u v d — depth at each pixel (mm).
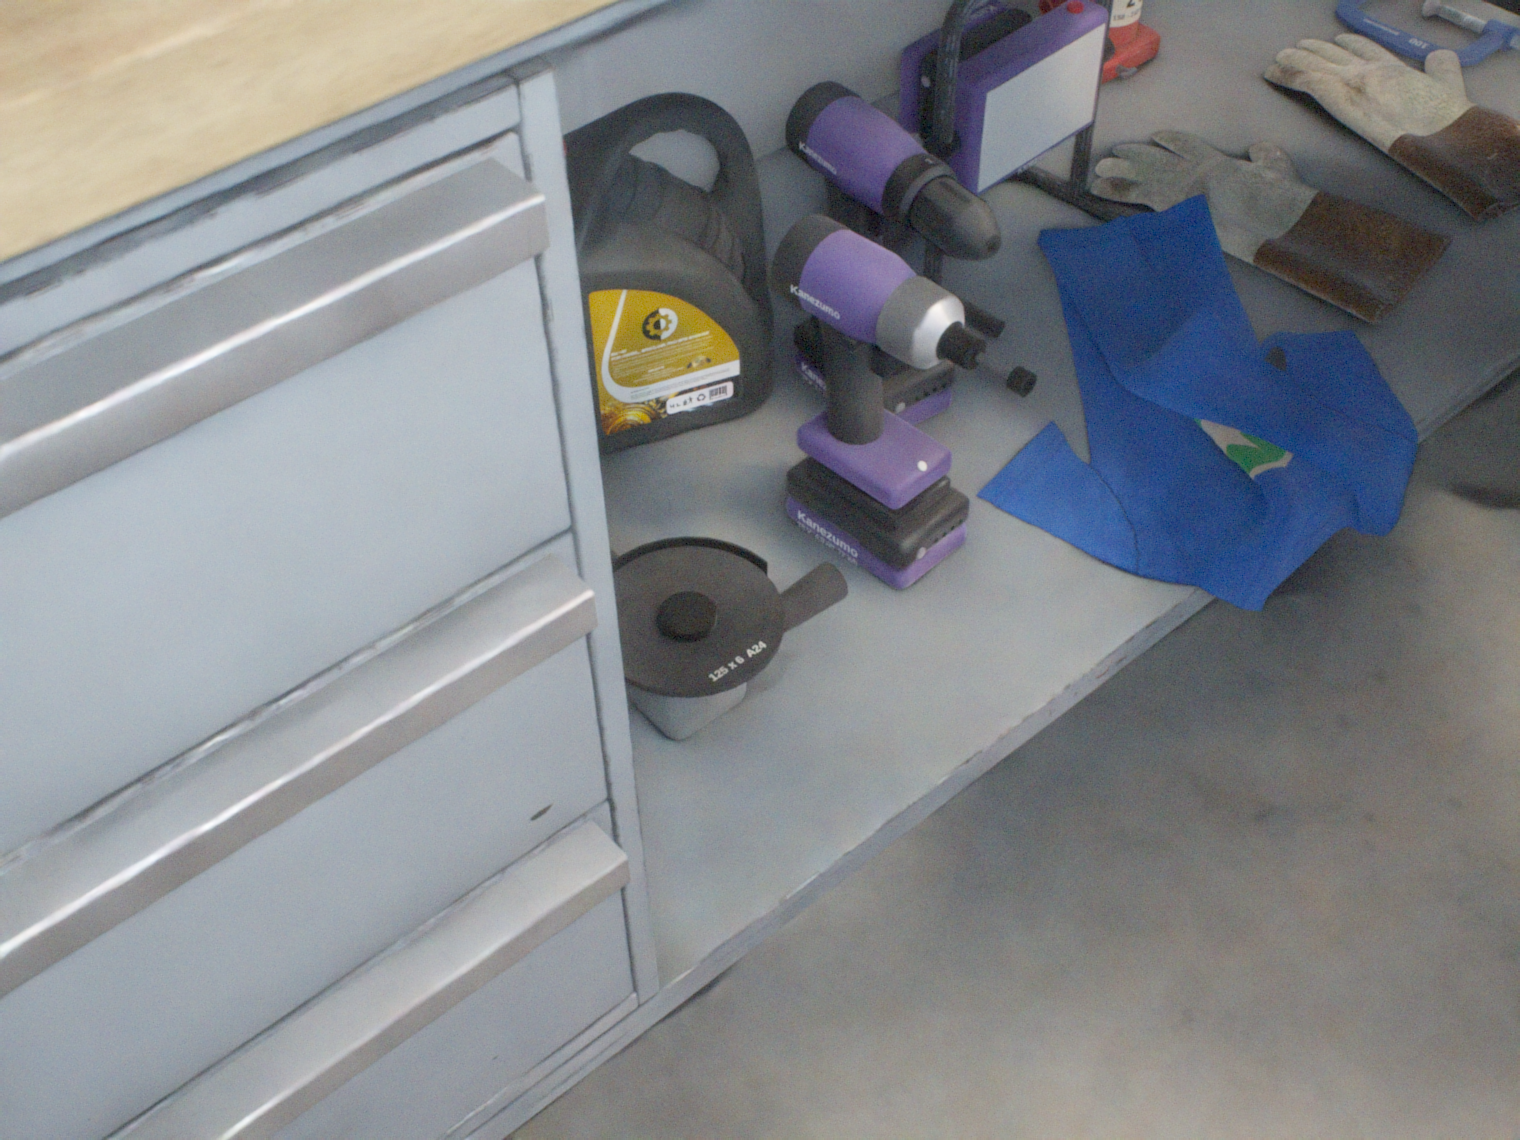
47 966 603
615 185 1198
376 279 529
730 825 1092
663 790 1112
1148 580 1231
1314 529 1291
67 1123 708
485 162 568
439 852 777
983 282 1476
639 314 1238
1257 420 1313
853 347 1129
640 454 1334
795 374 1397
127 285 506
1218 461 1311
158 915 673
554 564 705
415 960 796
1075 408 1361
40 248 488
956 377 1390
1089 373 1386
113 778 615
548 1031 944
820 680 1173
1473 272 1471
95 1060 697
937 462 1192
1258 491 1288
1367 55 1689
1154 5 1797
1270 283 1467
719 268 1266
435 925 808
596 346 1243
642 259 1212
